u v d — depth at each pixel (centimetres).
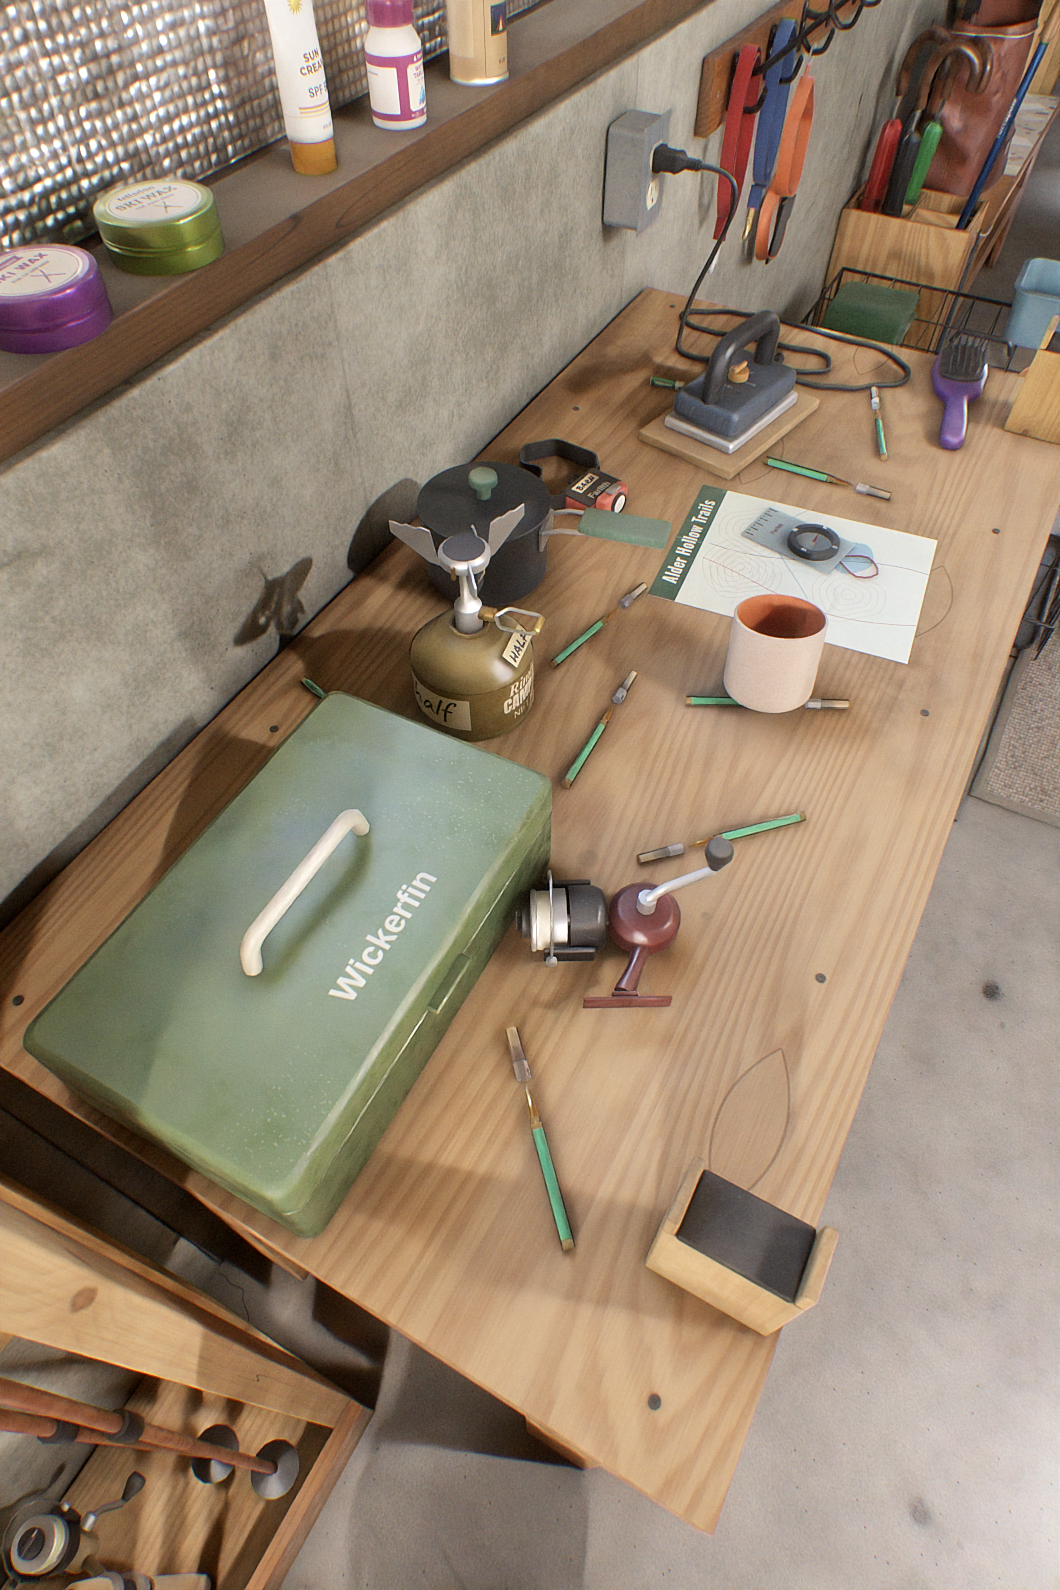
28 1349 98.8
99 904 72.6
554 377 120.2
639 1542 117.1
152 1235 113.7
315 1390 100.1
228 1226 133.3
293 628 90.7
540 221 102.1
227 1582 113.7
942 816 77.1
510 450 109.6
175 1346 62.1
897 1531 117.6
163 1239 116.7
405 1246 57.6
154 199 65.3
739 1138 61.4
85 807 74.9
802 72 159.5
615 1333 54.7
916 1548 116.6
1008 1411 125.1
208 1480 114.1
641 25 107.4
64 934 71.0
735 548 98.1
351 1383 127.7
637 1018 66.5
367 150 79.4
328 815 64.7
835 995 67.5
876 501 103.0
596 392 117.1
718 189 136.7
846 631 90.4
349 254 77.2
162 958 58.1
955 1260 136.3
